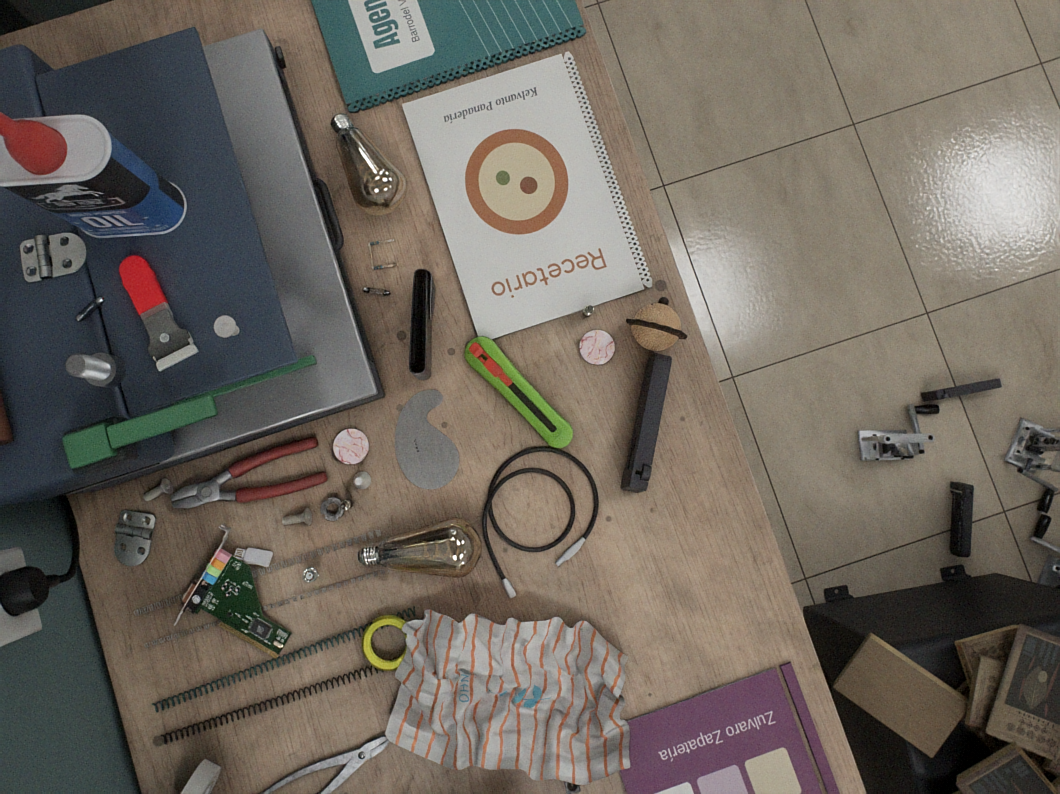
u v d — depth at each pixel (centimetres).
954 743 142.8
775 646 95.9
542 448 98.0
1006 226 192.5
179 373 79.8
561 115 102.3
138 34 104.5
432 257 101.1
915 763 142.5
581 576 96.9
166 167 82.0
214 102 82.6
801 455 187.2
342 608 96.8
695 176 194.4
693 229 193.0
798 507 186.0
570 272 100.2
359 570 97.2
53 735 84.3
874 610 168.8
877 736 154.4
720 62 197.3
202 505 98.2
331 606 96.8
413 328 92.5
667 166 194.7
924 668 144.1
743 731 94.4
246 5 104.8
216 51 94.7
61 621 92.2
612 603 96.6
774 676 95.0
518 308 99.7
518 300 99.9
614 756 90.1
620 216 101.5
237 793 94.6
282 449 97.5
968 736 142.9
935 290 191.0
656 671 95.7
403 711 94.0
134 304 79.5
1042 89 195.9
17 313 80.5
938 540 185.0
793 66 197.0
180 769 95.0
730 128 195.5
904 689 142.1
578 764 91.5
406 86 102.9
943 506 185.7
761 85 196.6
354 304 97.6
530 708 94.2
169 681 96.0
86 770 87.9
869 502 186.0
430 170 101.7
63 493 87.7
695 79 196.9
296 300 91.6
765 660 95.7
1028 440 186.0
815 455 187.2
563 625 93.5
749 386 189.0
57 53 104.3
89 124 65.5
